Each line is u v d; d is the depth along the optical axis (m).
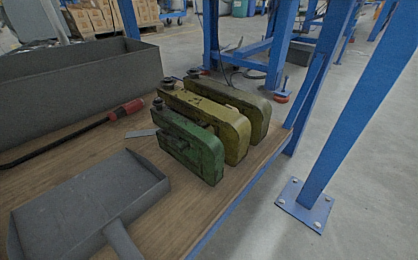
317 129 0.926
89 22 2.226
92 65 0.562
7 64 0.624
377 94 0.332
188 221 0.341
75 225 0.335
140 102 0.639
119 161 0.459
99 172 0.431
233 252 0.497
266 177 0.693
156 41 2.468
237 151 0.399
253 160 0.461
